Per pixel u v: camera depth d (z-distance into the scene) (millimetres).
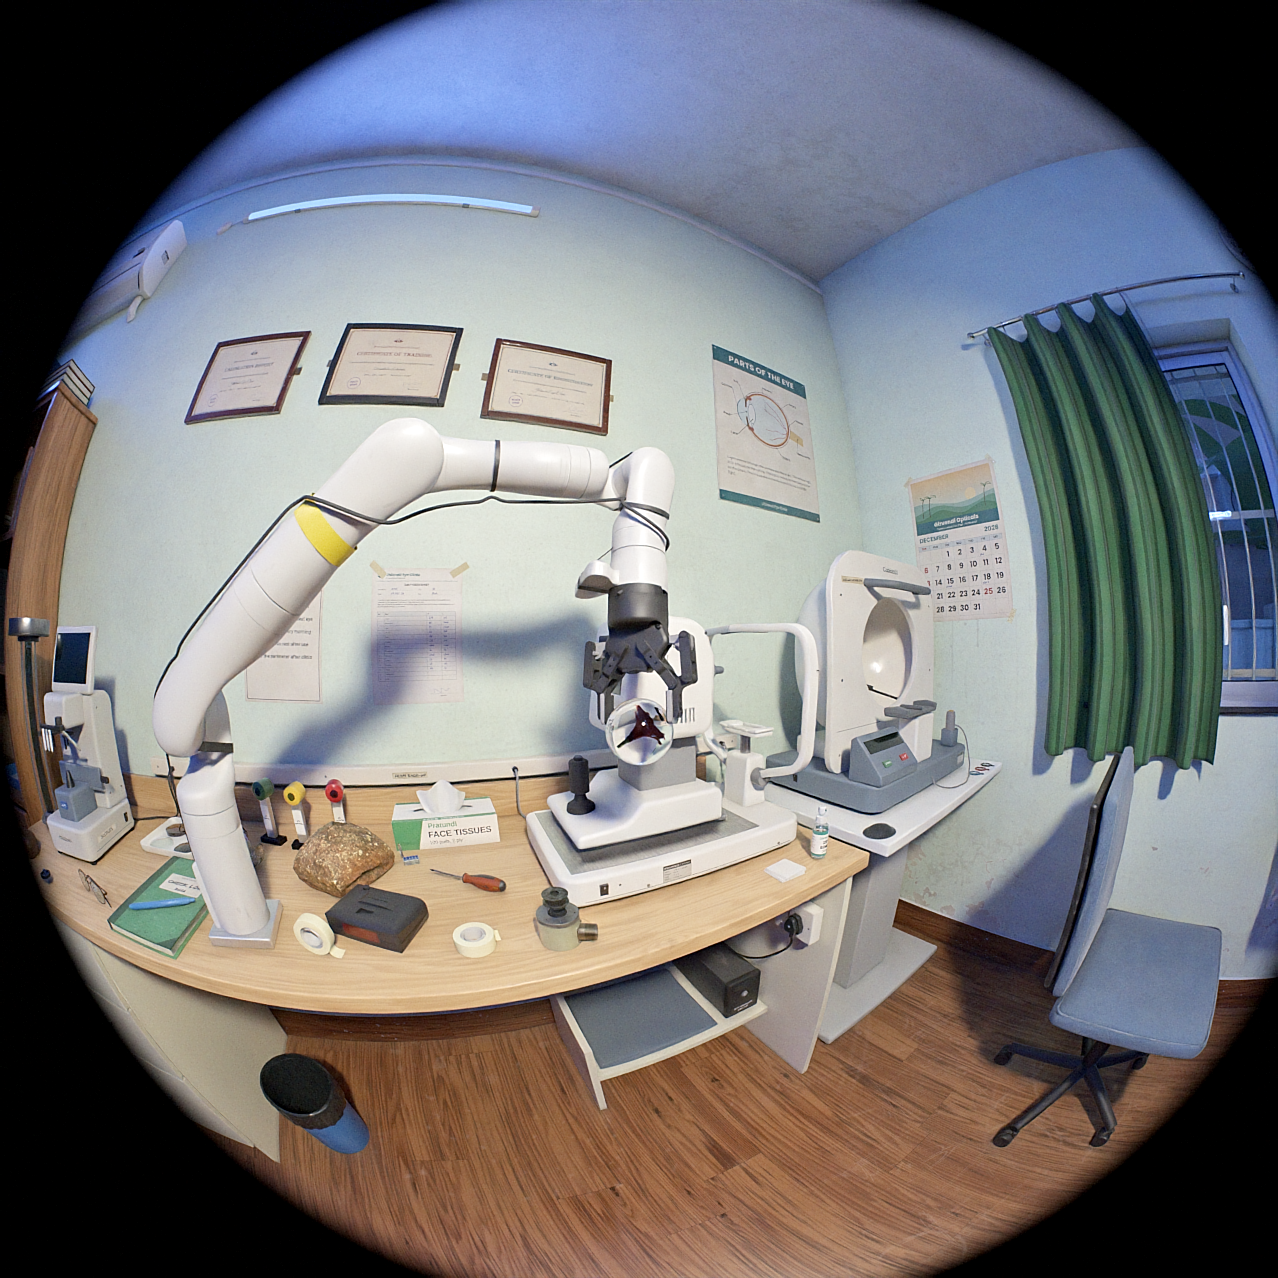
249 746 571
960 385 1101
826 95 450
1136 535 590
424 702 802
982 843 1075
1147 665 579
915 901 1264
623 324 1043
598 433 1003
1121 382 569
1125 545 678
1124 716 693
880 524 1489
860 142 654
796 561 1363
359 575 728
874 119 510
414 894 485
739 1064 731
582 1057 591
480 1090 547
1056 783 881
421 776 762
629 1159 404
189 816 217
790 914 749
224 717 297
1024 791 974
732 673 1218
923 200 867
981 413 1055
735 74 413
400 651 777
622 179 971
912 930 1230
